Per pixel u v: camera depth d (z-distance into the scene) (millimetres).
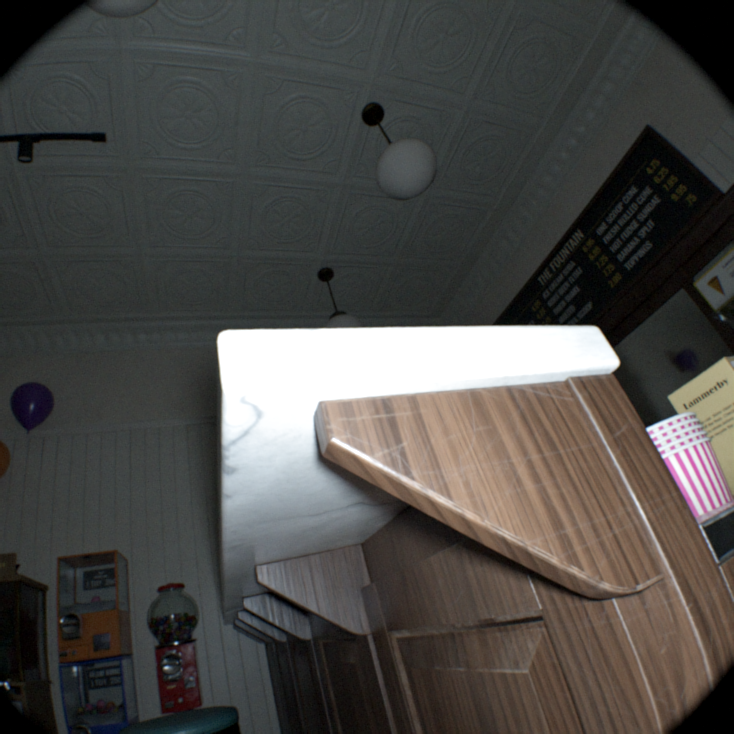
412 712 498
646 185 2116
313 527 487
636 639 215
